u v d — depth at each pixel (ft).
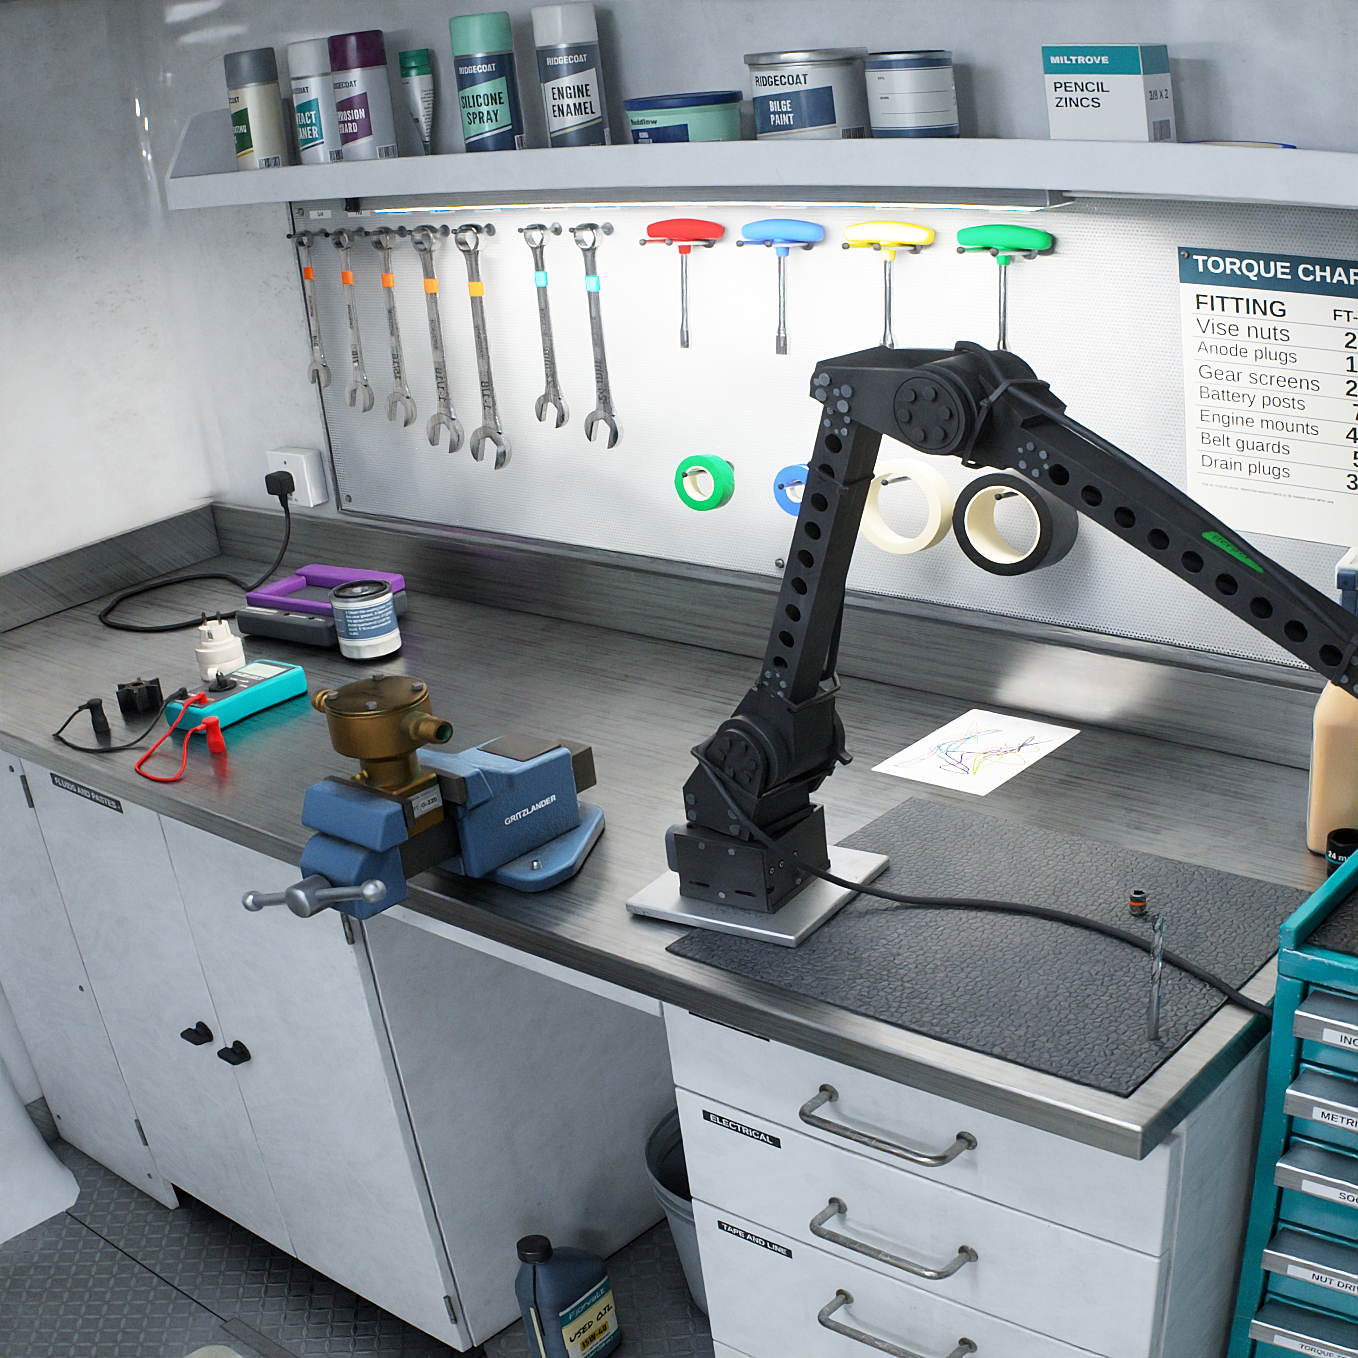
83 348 8.178
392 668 7.147
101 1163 8.726
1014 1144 4.365
